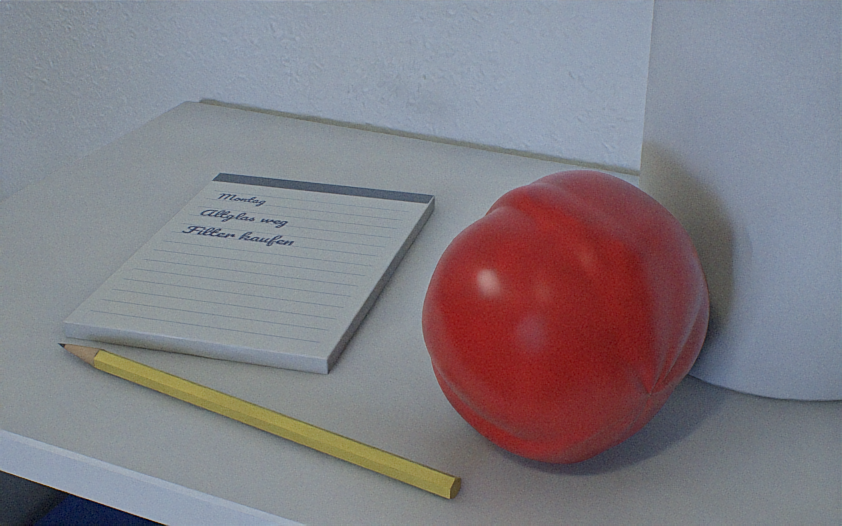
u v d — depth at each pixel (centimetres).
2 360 47.2
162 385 44.6
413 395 44.6
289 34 68.2
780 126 39.4
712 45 39.8
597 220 36.7
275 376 45.8
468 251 37.6
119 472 41.1
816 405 43.5
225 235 54.5
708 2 39.5
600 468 40.6
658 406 39.3
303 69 68.8
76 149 78.9
